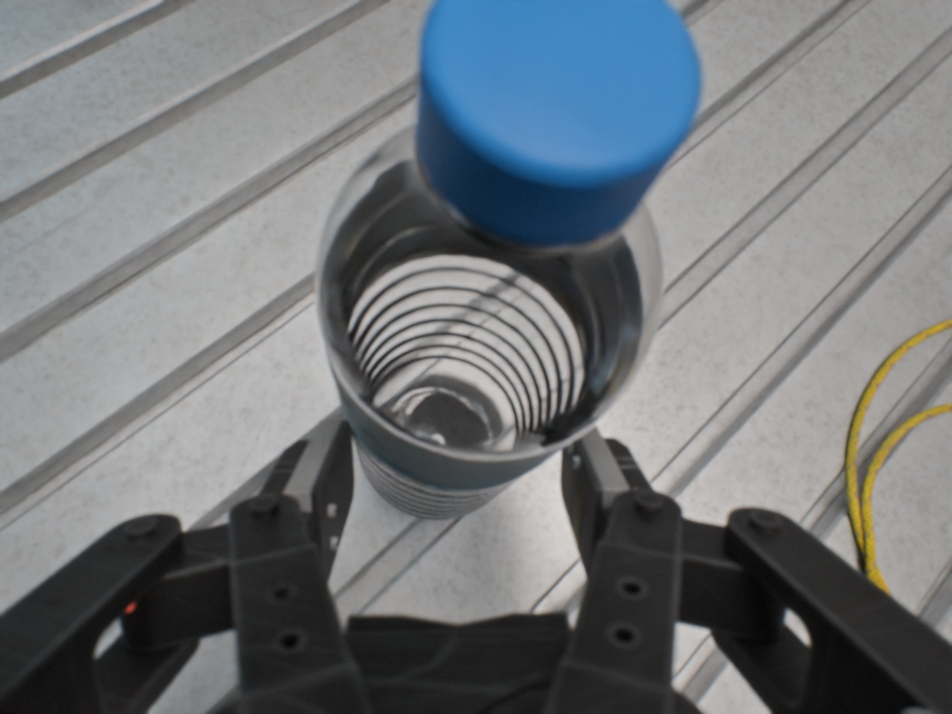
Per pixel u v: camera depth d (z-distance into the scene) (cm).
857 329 25.9
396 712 7.1
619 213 6.0
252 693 6.6
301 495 11.7
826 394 24.7
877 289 26.7
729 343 25.0
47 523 19.9
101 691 8.8
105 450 21.9
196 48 26.4
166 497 20.5
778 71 31.7
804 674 9.1
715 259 27.6
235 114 25.6
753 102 29.3
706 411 23.9
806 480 23.5
